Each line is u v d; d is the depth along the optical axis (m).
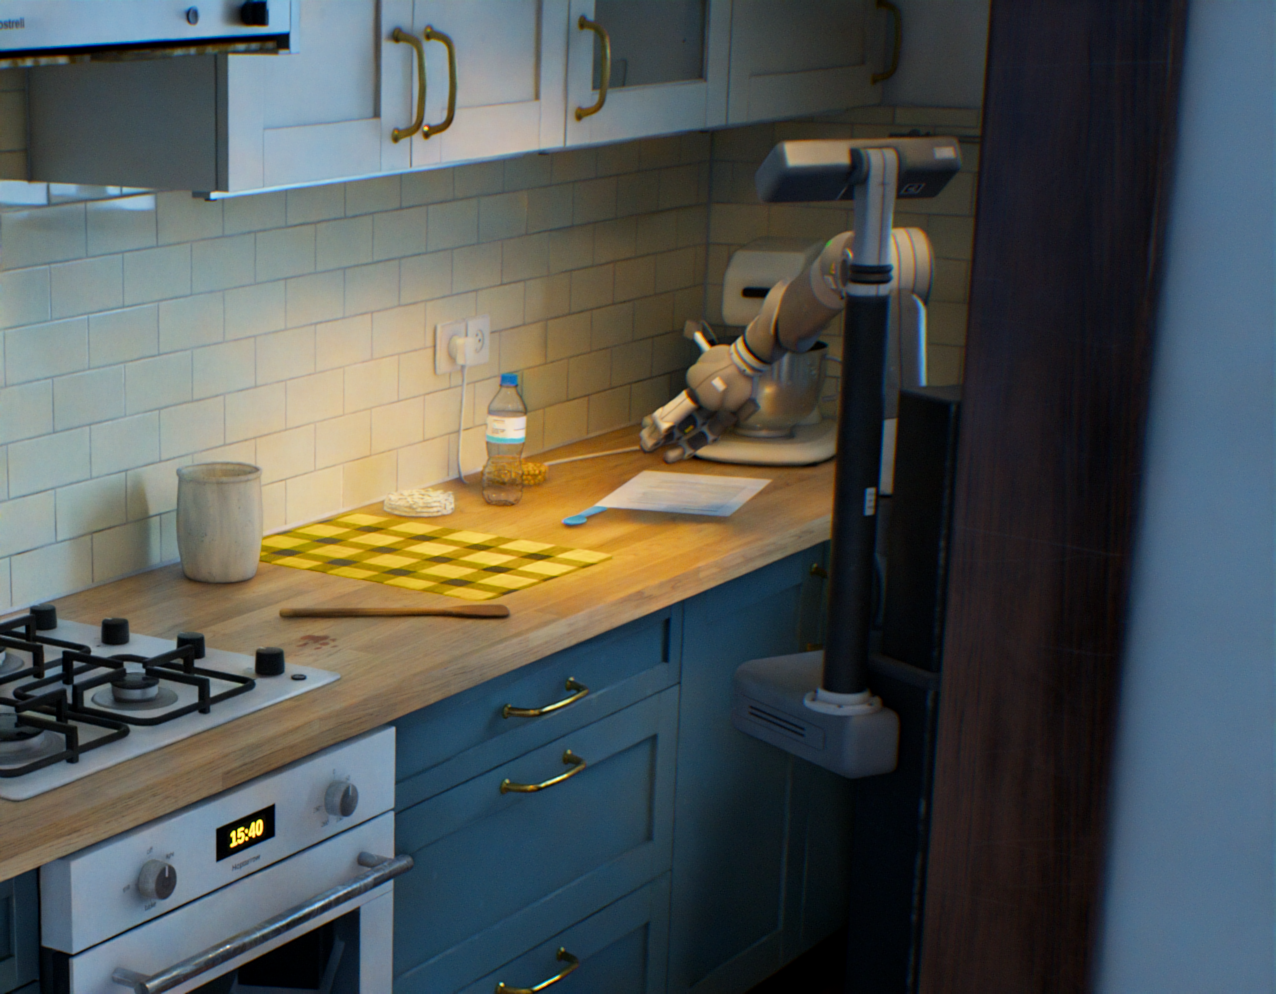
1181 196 0.975
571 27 3.733
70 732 2.815
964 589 1.047
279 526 3.938
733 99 4.149
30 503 3.486
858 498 3.057
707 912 4.005
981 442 1.028
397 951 3.313
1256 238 0.962
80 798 2.730
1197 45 0.960
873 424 3.034
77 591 3.587
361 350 4.030
